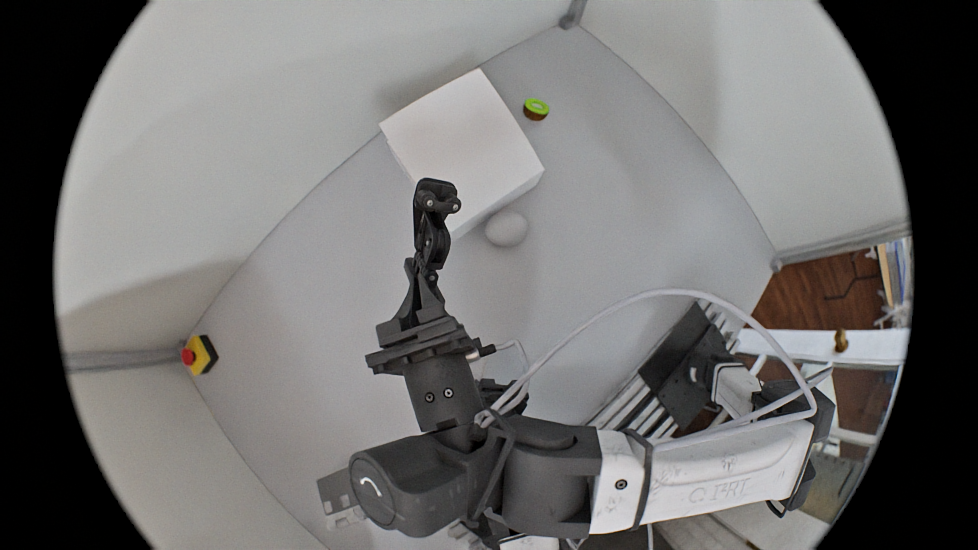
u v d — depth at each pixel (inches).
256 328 21.74
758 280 23.91
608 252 23.48
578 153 24.30
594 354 22.60
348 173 23.40
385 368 8.76
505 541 10.19
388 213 23.16
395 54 17.36
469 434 8.36
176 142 9.56
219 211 16.00
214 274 19.76
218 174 13.83
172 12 4.02
